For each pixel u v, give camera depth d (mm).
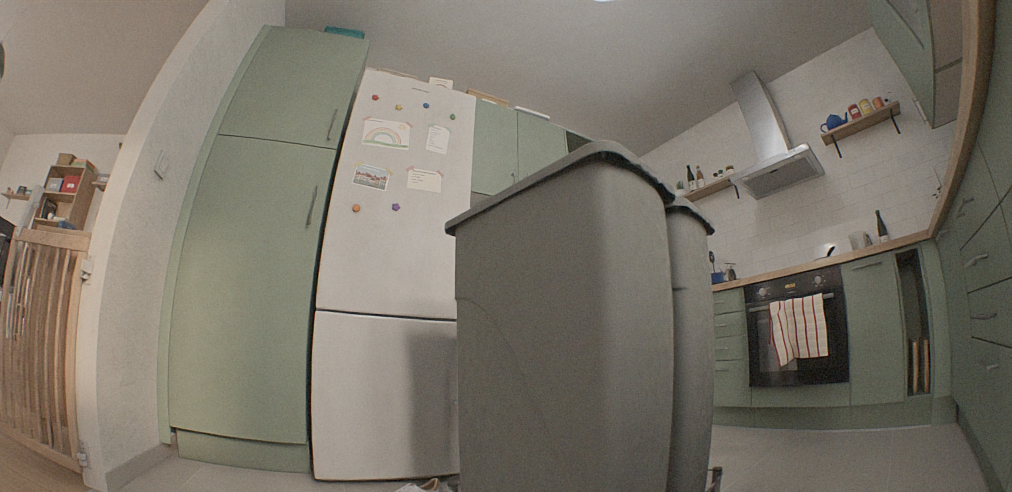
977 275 281
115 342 555
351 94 1415
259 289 1083
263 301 1083
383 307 1215
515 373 581
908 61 611
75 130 1508
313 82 1331
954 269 470
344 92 1400
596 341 461
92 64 1005
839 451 828
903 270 1053
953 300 507
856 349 1012
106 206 529
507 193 644
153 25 1078
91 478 329
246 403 964
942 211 463
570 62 2098
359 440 1058
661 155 3020
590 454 430
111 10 739
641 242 511
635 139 2976
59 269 442
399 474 1089
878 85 1095
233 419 922
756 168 1703
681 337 628
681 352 621
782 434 1274
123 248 598
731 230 2294
